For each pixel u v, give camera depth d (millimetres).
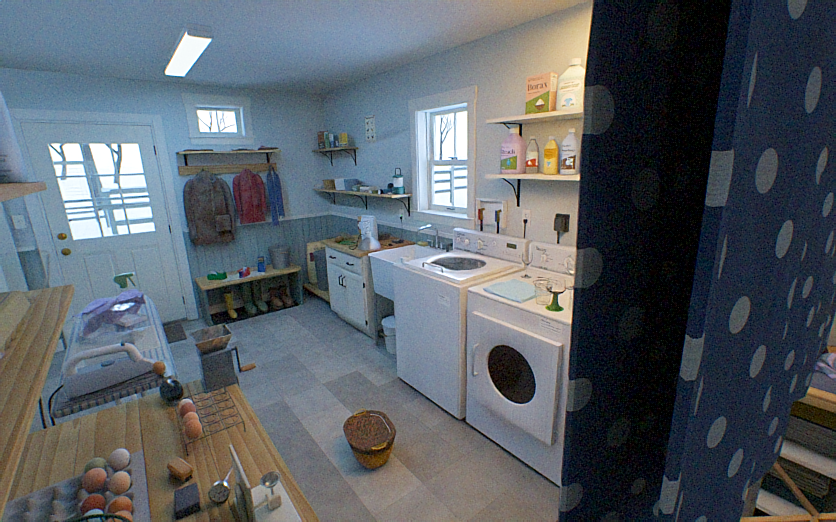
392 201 3866
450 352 2363
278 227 4609
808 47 76
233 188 4105
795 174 85
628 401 101
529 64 2398
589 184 79
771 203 83
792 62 75
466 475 2017
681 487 90
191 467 957
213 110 4073
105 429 1153
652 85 78
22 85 3098
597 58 72
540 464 1964
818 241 145
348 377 2989
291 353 3391
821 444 1257
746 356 94
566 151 2142
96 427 1163
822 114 86
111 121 3463
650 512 170
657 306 139
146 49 2665
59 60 2873
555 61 2260
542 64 2329
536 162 2321
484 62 2669
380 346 3480
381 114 3751
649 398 150
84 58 2838
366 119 3973
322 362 3225
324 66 3315
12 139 938
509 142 2411
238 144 4157
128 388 1363
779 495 1371
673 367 150
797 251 95
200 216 3947
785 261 93
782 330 103
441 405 2539
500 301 1989
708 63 118
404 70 3361
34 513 856
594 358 92
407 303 2644
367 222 3699
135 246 3758
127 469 966
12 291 828
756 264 86
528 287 2119
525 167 2462
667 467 78
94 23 2170
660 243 132
